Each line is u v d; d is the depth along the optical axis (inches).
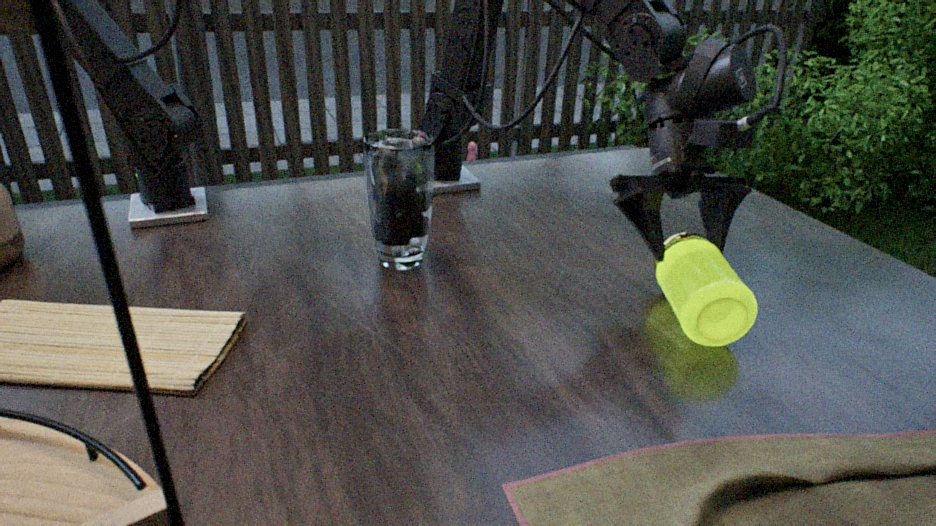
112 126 100.61
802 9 139.31
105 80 29.99
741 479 18.29
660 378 23.34
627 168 43.36
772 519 17.89
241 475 18.55
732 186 28.60
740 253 32.65
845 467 19.29
